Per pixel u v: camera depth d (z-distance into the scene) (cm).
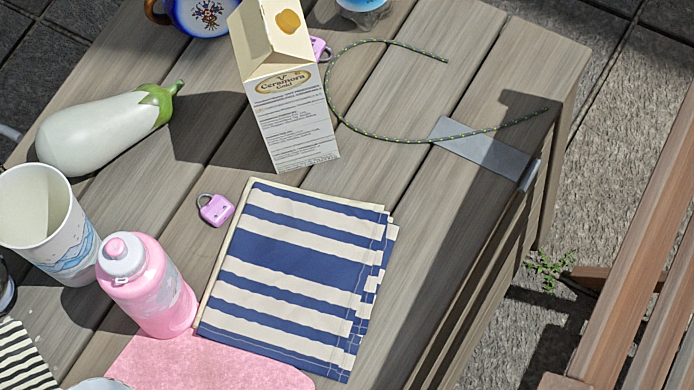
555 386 76.0
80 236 109.3
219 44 128.4
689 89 84.2
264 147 122.5
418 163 120.1
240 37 102.6
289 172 121.0
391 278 114.9
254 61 100.4
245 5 102.2
